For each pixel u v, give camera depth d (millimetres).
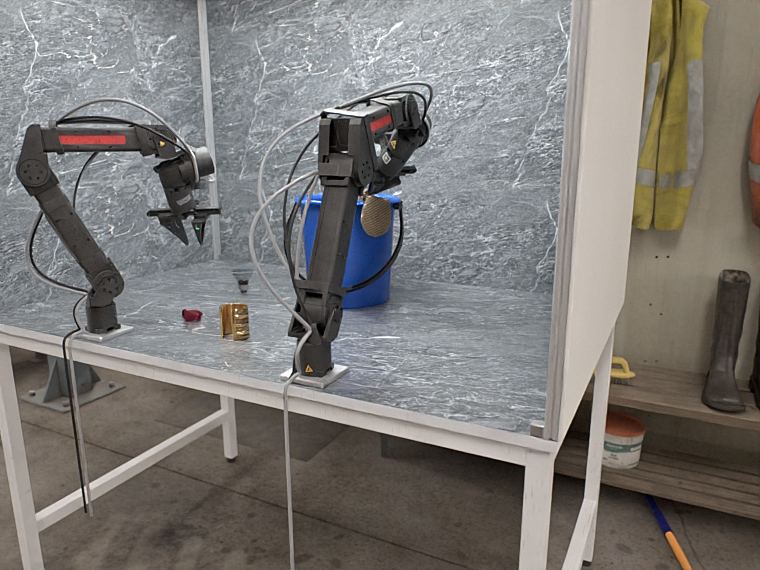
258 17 1889
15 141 1479
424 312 1486
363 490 2123
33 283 1560
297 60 1860
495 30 1580
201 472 2238
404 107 1234
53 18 1531
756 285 1953
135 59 1768
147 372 1213
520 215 1653
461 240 1745
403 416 950
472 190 1699
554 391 836
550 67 1539
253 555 1787
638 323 2146
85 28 1614
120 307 1531
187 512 1995
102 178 1712
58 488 2130
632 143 1327
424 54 1678
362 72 1772
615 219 1169
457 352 1203
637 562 1754
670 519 1954
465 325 1380
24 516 1555
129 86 1760
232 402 2264
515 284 1700
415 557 1779
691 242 2014
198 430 2113
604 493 2101
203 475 2218
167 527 1916
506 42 1574
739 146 1895
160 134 1239
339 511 2002
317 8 1793
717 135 1916
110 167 1732
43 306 1541
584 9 715
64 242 1277
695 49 1822
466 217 1723
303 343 1019
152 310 1504
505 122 1619
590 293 946
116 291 1280
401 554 1792
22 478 1540
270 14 1868
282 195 1990
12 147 1474
